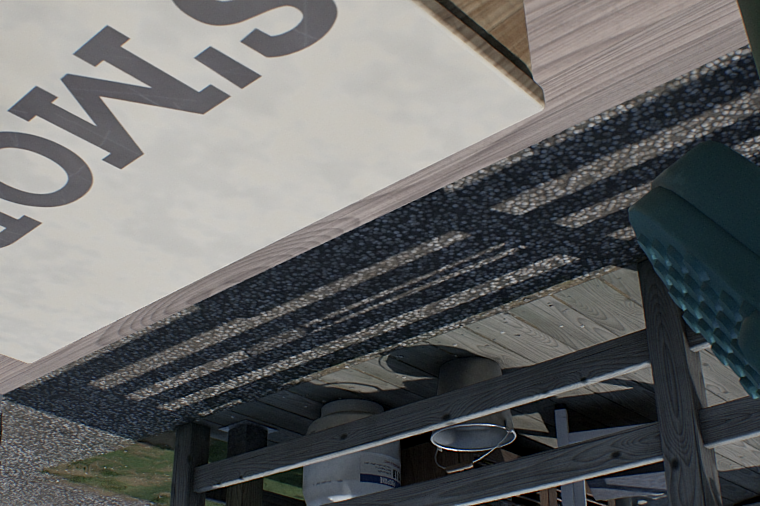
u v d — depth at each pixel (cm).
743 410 195.4
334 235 127.9
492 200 202.3
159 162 41.7
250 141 40.3
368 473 287.3
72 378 292.8
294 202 44.5
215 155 41.2
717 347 9.7
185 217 45.7
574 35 48.7
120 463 372.6
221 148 40.8
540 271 229.8
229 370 284.9
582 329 258.5
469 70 36.3
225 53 35.5
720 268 7.6
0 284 52.0
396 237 216.0
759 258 7.4
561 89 101.0
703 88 168.8
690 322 10.0
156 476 386.5
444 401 254.6
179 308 147.5
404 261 225.7
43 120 39.0
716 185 8.1
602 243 217.9
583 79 99.5
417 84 37.0
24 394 306.3
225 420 323.7
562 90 101.1
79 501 427.6
